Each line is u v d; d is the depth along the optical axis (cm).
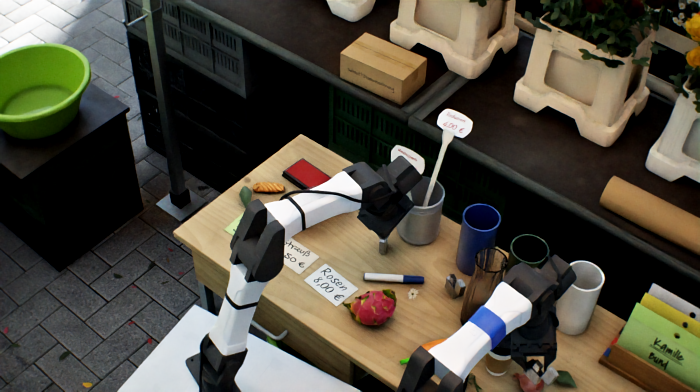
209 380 179.3
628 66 214.6
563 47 220.7
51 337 283.5
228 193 220.2
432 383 141.6
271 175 225.1
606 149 227.1
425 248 209.4
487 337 139.3
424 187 210.0
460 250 201.0
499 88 243.2
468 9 233.9
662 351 179.0
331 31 259.8
